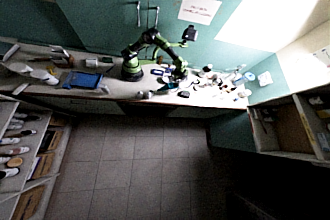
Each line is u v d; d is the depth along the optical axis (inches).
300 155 26.02
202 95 42.18
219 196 64.31
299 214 44.73
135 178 57.86
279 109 35.35
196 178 64.67
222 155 72.99
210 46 35.89
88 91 33.07
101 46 34.80
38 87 30.38
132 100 35.24
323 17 26.89
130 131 64.87
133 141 63.47
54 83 30.92
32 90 29.82
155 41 19.82
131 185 56.49
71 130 58.36
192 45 34.15
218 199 63.67
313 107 25.20
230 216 59.11
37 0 23.90
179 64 22.30
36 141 39.46
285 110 33.82
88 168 54.77
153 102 36.65
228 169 70.81
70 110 53.54
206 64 44.99
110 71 36.80
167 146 66.86
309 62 29.94
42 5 24.82
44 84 30.97
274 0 23.59
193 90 41.99
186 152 68.27
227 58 41.40
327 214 57.53
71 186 51.18
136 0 22.84
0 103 30.43
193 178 64.29
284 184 76.37
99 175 54.85
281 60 36.38
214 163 70.01
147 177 59.23
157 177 60.30
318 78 28.12
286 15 26.50
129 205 53.70
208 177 66.39
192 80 43.46
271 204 50.74
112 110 52.71
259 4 24.33
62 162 53.34
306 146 28.80
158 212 55.38
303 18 27.15
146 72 39.85
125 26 28.33
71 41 34.36
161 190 58.77
